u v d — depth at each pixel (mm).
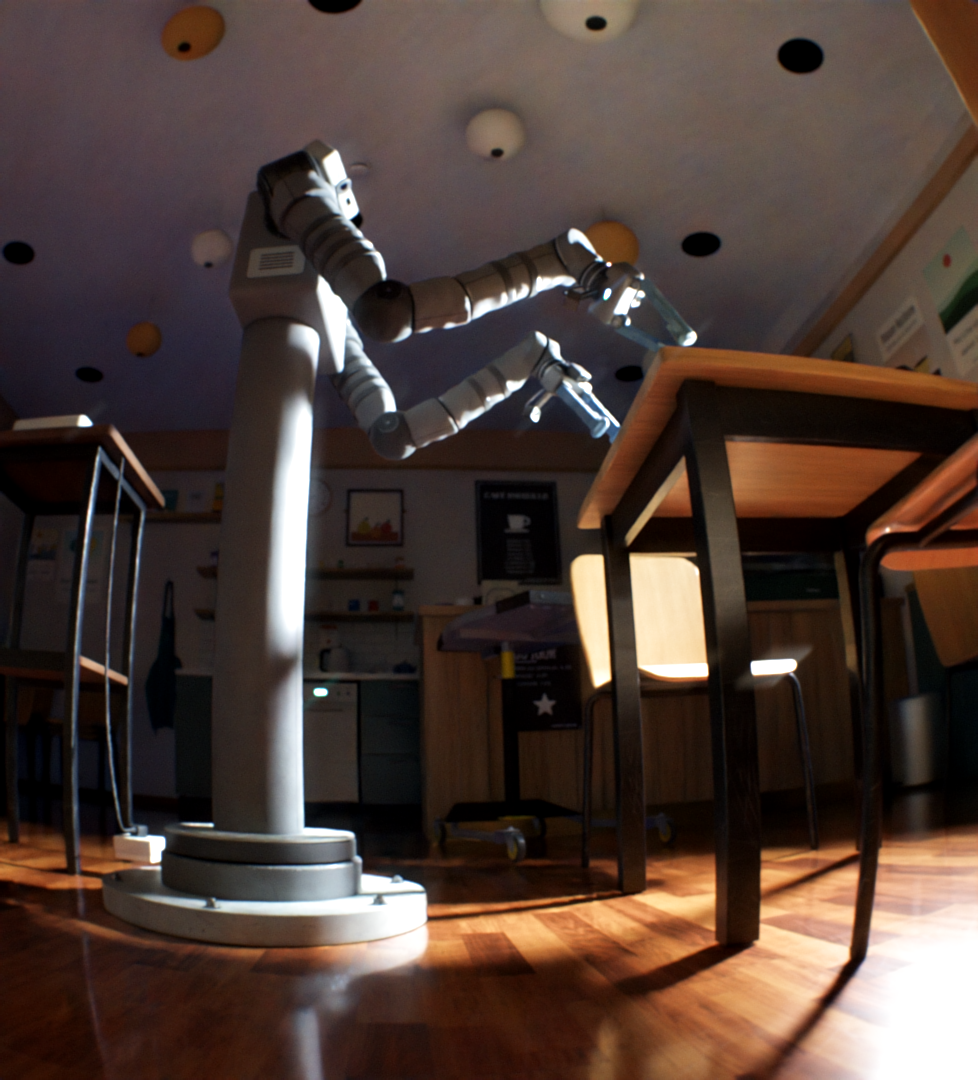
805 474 1280
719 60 2474
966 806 1643
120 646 5108
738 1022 494
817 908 885
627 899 1206
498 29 2392
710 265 3913
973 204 2438
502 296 1144
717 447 936
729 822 801
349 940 904
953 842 1140
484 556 5602
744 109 2741
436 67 2589
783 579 3365
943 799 1961
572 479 5874
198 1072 394
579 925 1010
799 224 3489
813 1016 464
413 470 5752
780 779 3010
